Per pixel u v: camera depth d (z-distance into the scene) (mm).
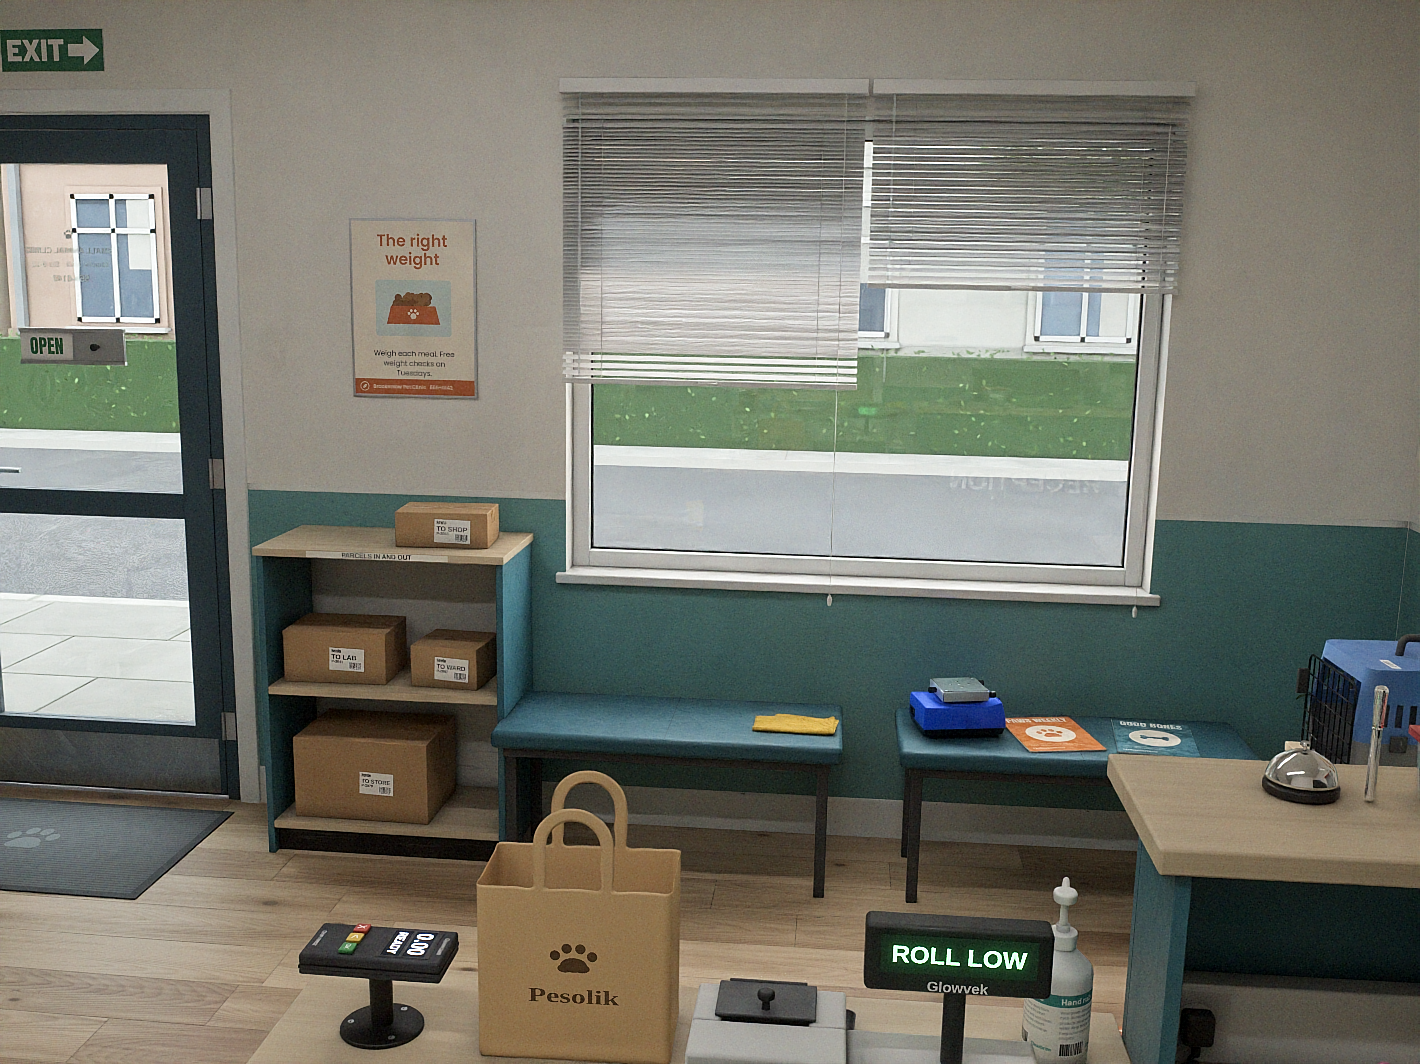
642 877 1679
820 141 3788
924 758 3618
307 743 3950
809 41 3782
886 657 4074
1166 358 3848
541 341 4008
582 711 3913
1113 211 3727
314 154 3976
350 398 4097
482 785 4253
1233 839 1455
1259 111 3697
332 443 4128
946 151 3743
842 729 3832
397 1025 1649
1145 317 3916
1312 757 1571
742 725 3814
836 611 4064
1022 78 3743
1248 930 1610
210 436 4170
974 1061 1367
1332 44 3647
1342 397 3809
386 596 4173
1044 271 3787
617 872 1680
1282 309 3783
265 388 4118
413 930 1668
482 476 4099
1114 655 4004
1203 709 4006
